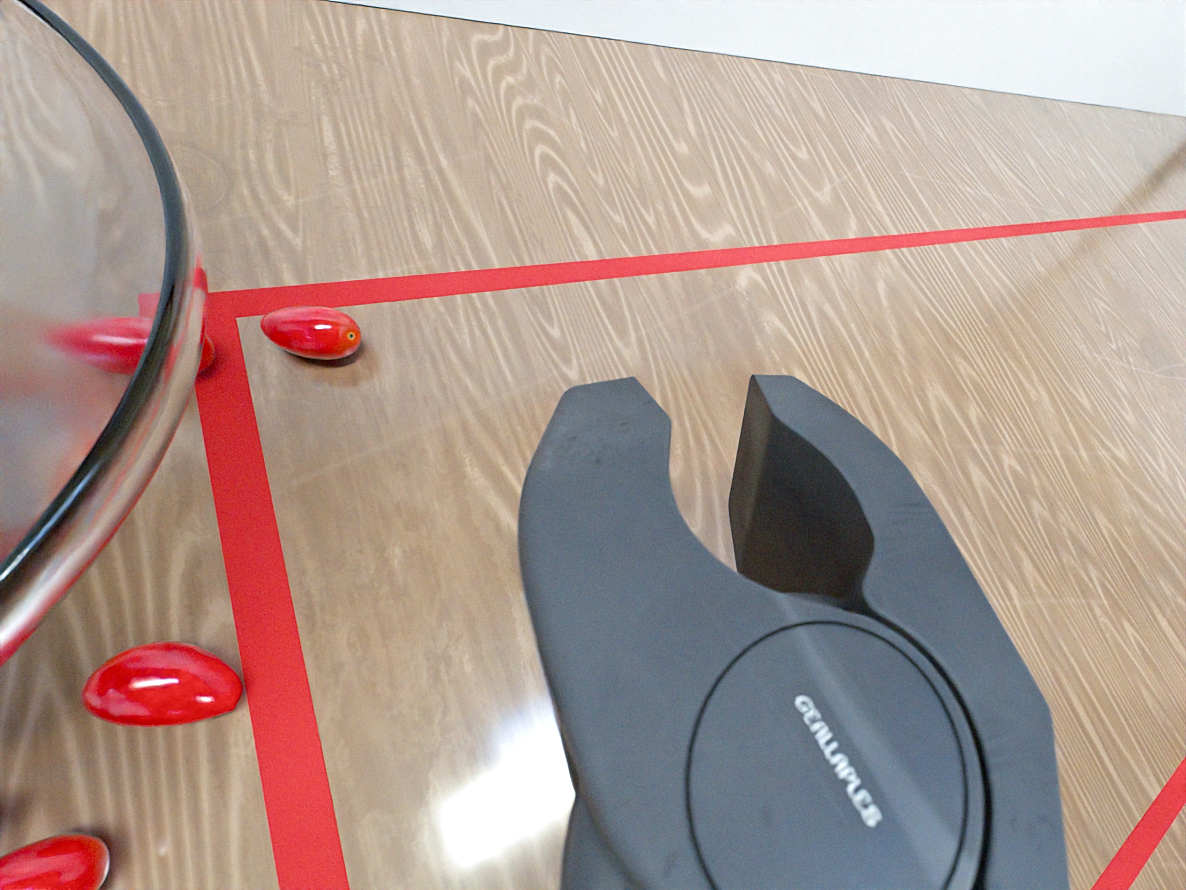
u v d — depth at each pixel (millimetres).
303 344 201
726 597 78
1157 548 376
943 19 499
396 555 198
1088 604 326
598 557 78
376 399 218
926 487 315
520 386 244
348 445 207
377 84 285
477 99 308
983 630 86
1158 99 816
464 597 200
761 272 339
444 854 169
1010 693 79
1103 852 259
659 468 96
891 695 74
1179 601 361
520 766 185
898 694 74
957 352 383
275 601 178
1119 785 279
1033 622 303
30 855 128
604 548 79
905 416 334
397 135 276
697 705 66
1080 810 263
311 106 264
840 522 111
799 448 119
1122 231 593
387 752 174
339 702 174
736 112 402
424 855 167
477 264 262
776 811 60
